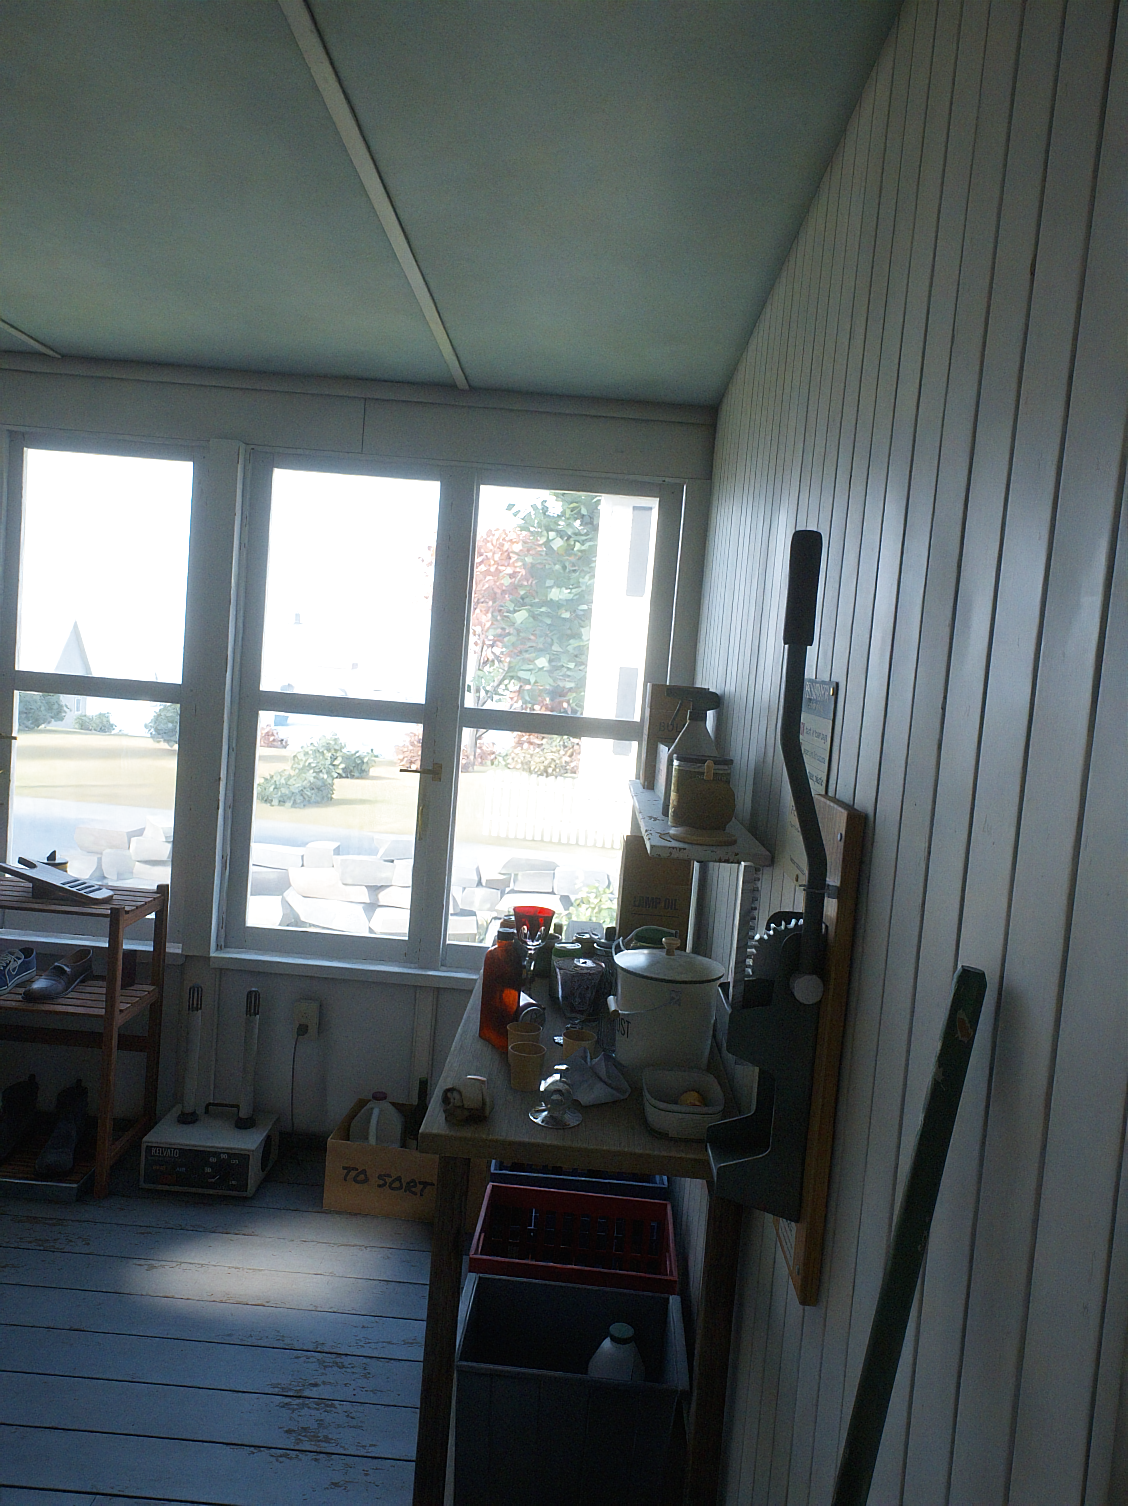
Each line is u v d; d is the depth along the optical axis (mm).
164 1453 2062
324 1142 3342
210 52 1499
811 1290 1153
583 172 1754
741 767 2048
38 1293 2525
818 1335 1146
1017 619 762
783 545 1782
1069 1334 605
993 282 872
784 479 1829
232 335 2825
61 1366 2282
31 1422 2117
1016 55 867
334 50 1467
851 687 1230
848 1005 1130
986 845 785
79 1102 3130
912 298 1112
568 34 1384
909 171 1170
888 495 1138
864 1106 1042
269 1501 1966
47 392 3205
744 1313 1572
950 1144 809
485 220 1973
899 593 1066
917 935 921
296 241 2149
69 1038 3252
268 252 2220
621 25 1356
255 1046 3124
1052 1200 637
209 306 2601
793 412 1796
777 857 1602
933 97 1100
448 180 1825
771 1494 1309
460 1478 1752
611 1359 1843
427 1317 1616
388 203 1917
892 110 1277
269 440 3195
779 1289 1354
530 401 3153
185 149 1795
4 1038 3258
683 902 2479
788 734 1121
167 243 2219
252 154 1792
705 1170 1566
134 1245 2751
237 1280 2634
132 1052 3355
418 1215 2974
